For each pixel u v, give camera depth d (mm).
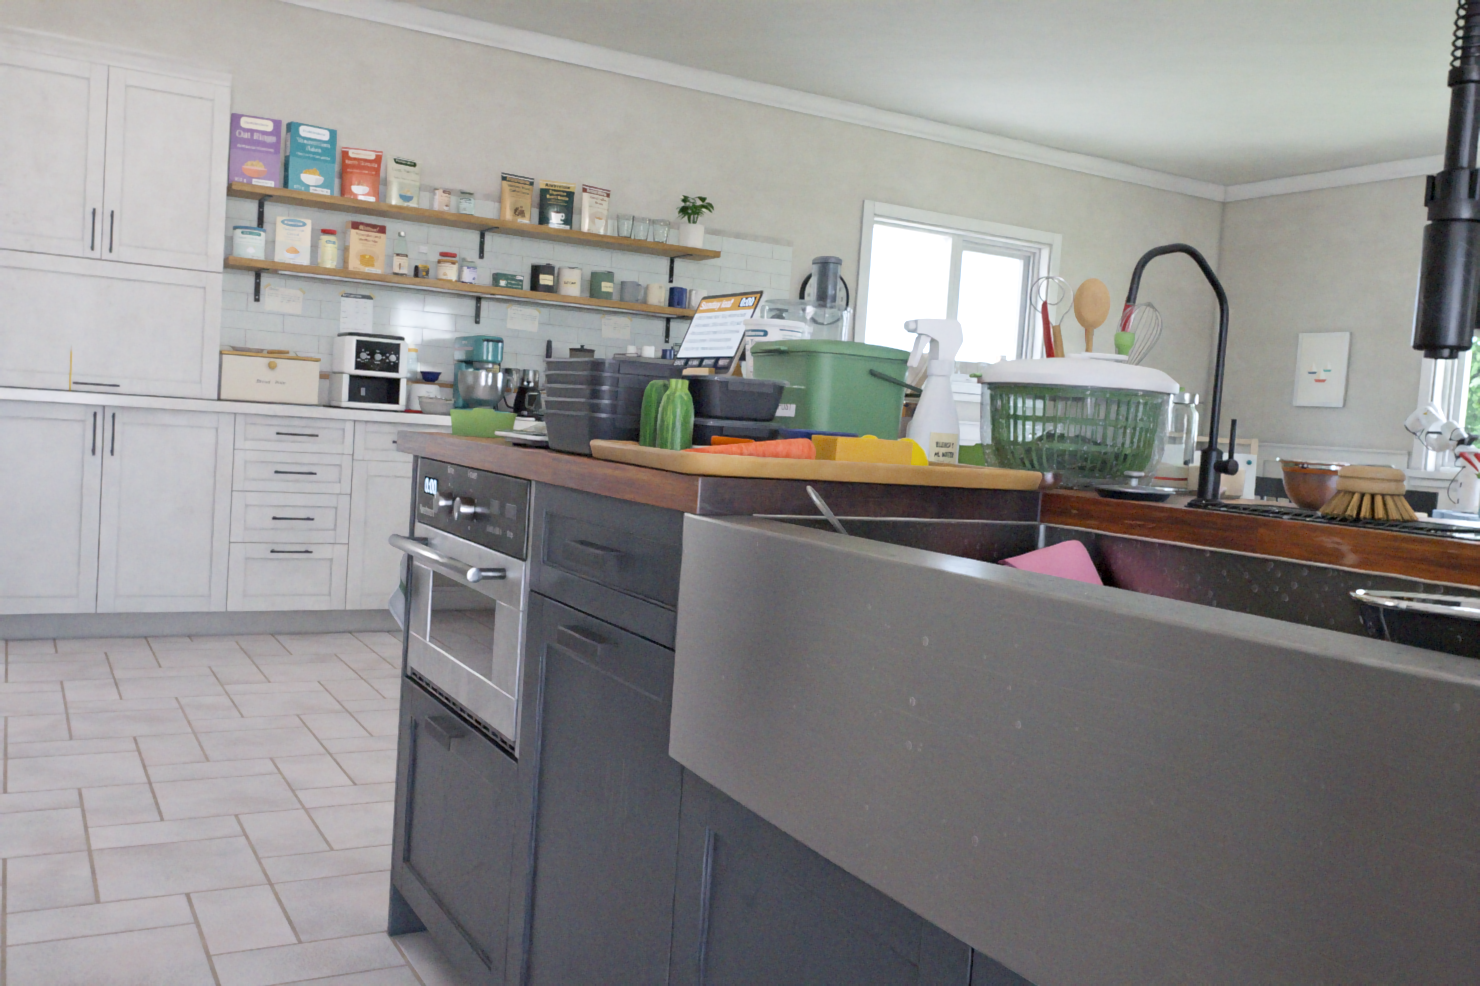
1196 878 731
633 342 6380
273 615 5141
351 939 2319
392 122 5722
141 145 4885
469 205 5751
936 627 934
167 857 2656
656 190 6382
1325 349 7671
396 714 3983
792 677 1108
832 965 1124
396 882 2311
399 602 2328
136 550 4812
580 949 1603
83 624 4805
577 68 6126
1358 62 5548
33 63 4681
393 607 2320
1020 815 853
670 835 1383
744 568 1194
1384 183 7395
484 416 2236
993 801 876
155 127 4903
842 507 1389
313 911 2432
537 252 6095
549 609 1708
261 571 5040
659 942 1397
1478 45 1024
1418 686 626
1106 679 792
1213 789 723
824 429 1778
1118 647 784
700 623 1277
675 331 6489
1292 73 5773
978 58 5877
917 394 1868
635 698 1488
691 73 6369
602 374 1602
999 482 1464
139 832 2791
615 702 1536
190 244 4998
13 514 4604
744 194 6628
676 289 6310
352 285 5687
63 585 4702
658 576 1446
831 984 1124
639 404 1627
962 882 901
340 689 4266
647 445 1542
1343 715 658
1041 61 5855
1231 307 8296
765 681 1150
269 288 5516
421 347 5861
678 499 1336
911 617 961
